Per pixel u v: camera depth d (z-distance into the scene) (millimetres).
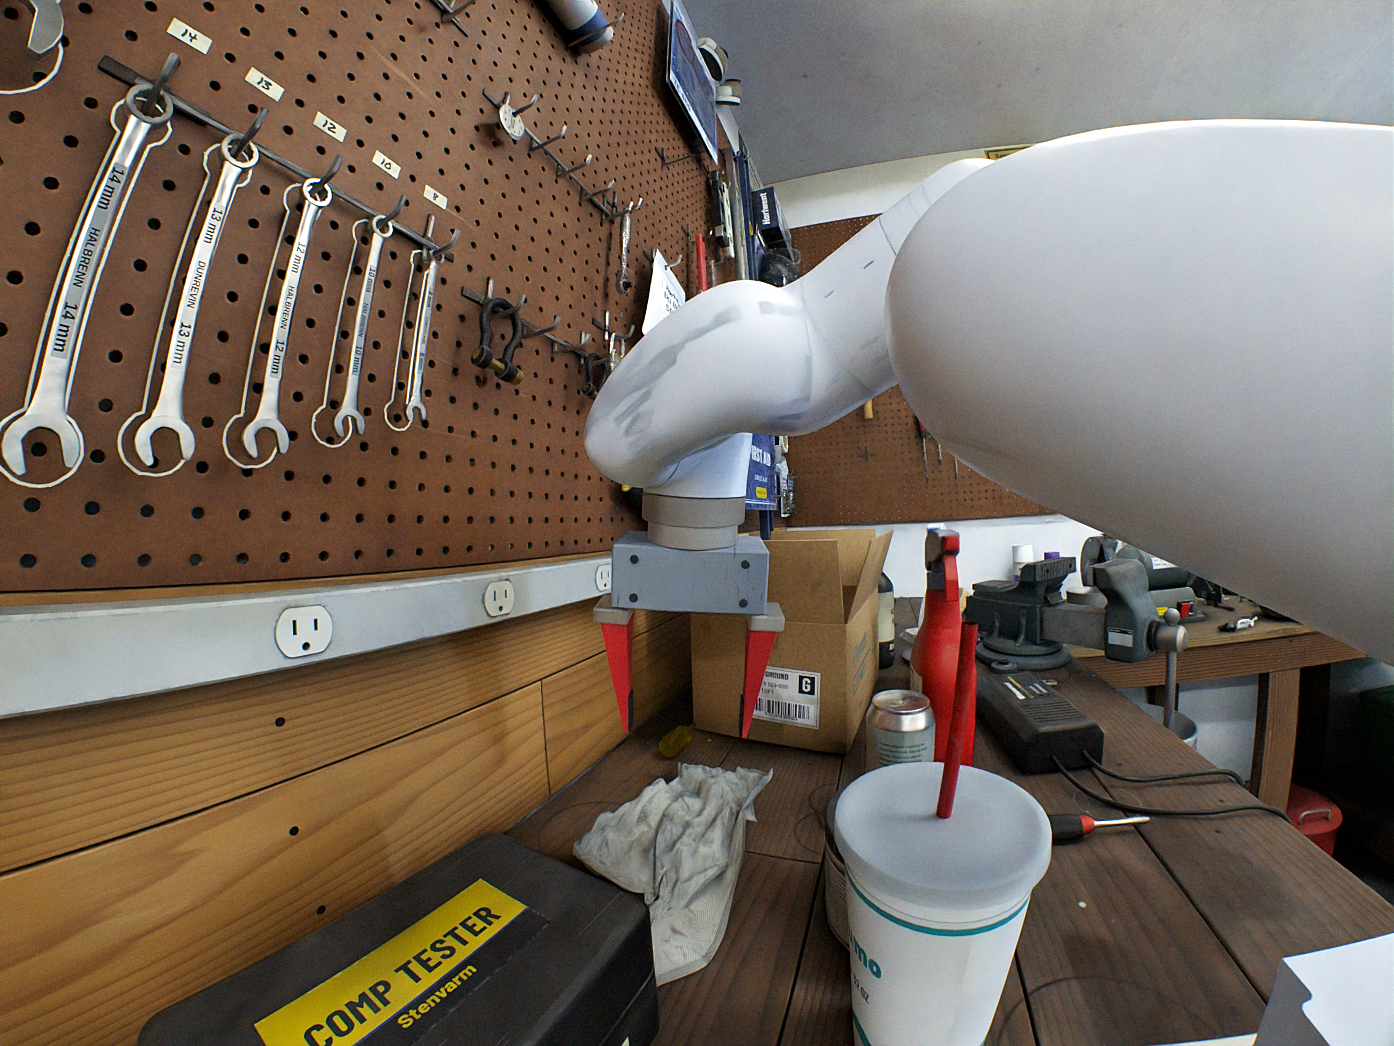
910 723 353
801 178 1814
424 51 299
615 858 314
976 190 76
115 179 116
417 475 315
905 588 1484
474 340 376
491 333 360
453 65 332
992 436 76
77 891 80
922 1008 121
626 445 255
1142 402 52
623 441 256
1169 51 951
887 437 1548
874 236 192
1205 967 134
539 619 432
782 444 1455
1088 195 57
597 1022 129
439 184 332
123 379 139
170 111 131
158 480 154
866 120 1480
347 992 102
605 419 267
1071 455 63
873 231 194
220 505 183
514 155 420
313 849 190
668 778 455
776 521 1484
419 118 305
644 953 167
